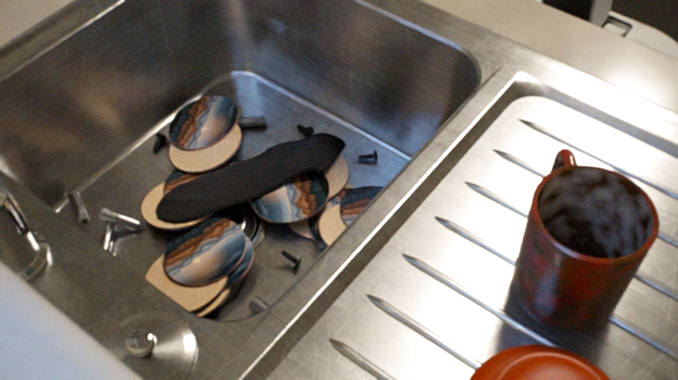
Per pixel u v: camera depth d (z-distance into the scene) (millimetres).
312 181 805
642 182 608
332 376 506
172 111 901
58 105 761
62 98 762
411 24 734
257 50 914
